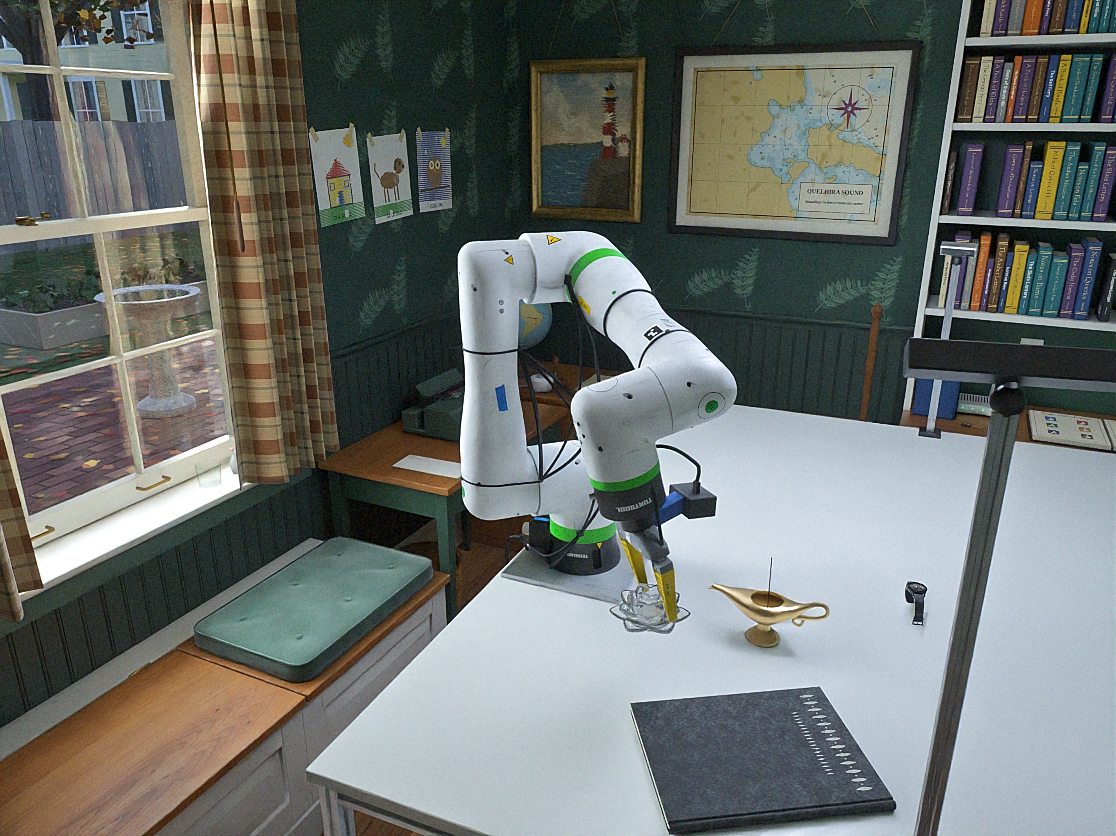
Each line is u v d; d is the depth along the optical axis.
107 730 1.879
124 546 2.062
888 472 2.163
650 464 1.159
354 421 2.871
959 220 2.650
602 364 3.667
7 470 1.732
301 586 2.349
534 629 1.488
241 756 1.822
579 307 1.399
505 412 1.497
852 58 2.894
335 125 2.582
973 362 0.687
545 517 1.730
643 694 1.320
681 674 1.369
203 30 2.000
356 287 2.784
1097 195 2.500
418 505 2.601
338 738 1.223
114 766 1.774
